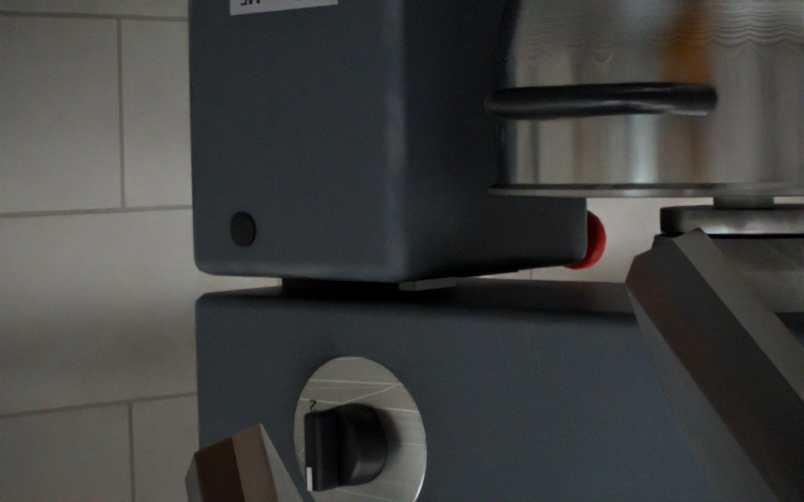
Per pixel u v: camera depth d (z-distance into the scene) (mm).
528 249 734
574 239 759
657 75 553
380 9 669
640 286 168
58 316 883
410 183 674
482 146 708
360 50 676
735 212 606
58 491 886
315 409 701
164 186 924
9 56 859
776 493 136
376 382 680
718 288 161
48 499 882
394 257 673
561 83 579
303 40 695
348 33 680
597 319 615
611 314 614
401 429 673
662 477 600
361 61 676
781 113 541
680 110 530
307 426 669
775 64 540
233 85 722
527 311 637
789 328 567
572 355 621
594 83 534
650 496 603
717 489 170
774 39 540
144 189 916
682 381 161
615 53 562
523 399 636
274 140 709
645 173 558
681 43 549
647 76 555
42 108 873
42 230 875
